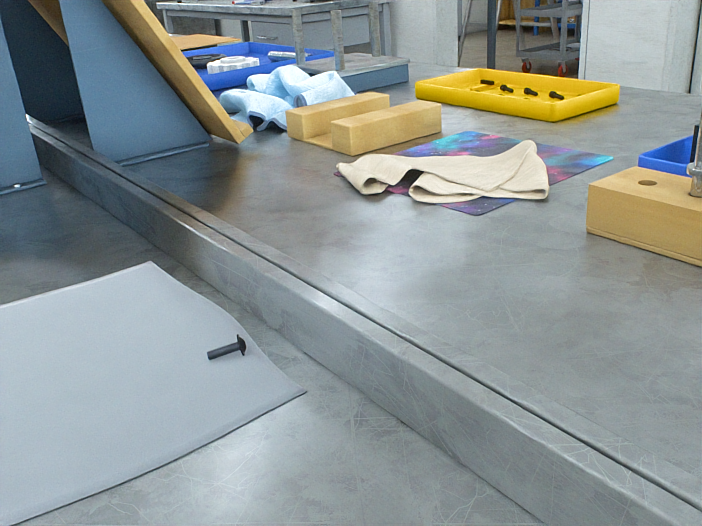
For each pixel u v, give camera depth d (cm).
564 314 43.5
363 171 68.0
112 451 34.4
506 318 43.6
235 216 64.3
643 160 61.6
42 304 50.2
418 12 390.8
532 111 88.2
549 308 44.3
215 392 38.4
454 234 56.5
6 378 41.4
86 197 72.9
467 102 96.8
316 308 38.6
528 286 47.3
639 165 62.2
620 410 34.5
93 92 79.7
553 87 101.0
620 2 292.6
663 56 284.6
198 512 30.3
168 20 495.0
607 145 76.0
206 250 49.6
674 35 277.9
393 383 34.4
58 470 33.4
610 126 83.1
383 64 114.8
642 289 45.7
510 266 50.3
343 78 111.3
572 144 77.4
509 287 47.4
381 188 67.3
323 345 39.3
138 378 40.4
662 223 49.2
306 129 86.6
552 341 40.8
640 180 53.1
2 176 76.7
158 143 86.0
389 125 81.3
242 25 529.9
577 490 26.1
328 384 38.5
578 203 60.8
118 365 41.8
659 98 94.2
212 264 49.4
